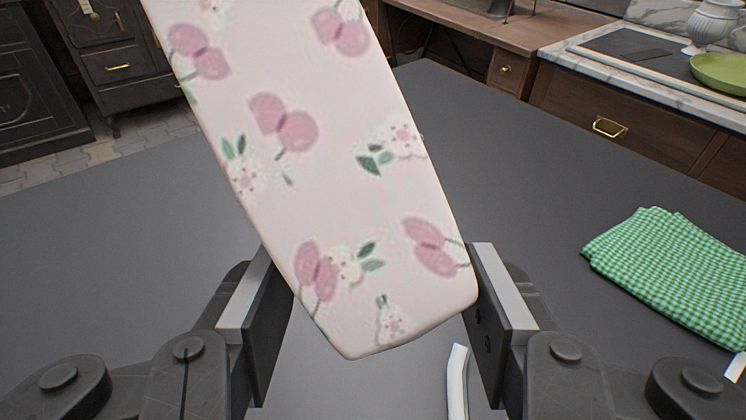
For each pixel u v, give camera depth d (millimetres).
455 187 687
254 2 77
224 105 79
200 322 81
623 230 592
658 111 906
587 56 1013
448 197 667
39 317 489
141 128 2234
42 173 1919
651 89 889
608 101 987
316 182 80
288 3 77
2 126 1861
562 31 1228
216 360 65
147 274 540
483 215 635
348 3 79
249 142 79
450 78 1017
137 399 64
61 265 550
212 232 600
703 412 56
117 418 61
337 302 82
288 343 467
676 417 58
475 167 732
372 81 79
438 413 411
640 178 712
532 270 553
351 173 80
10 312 494
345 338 83
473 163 741
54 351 456
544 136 814
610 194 678
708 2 933
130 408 63
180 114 2356
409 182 81
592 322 493
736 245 593
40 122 1937
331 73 79
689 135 876
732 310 477
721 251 560
